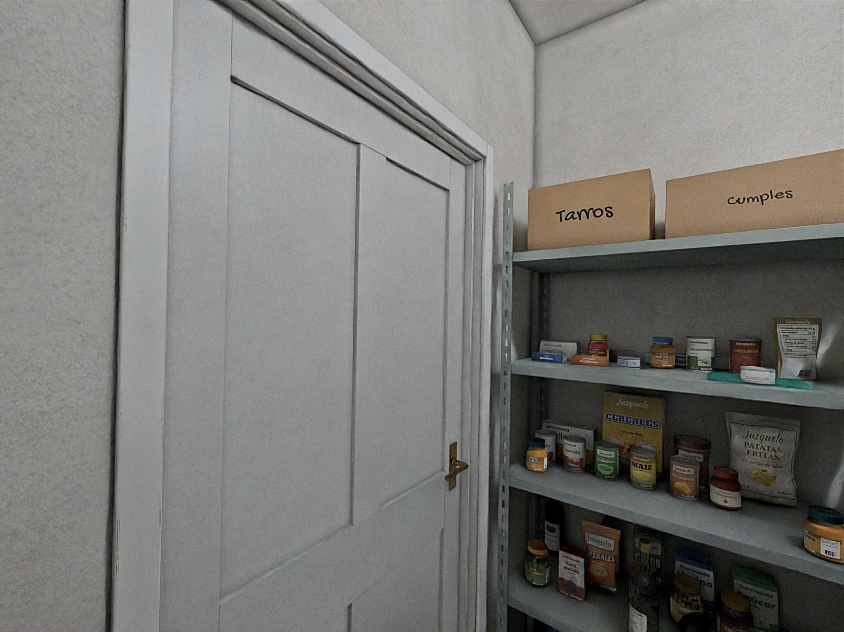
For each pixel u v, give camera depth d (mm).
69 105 441
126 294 475
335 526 865
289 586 753
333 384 856
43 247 425
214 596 635
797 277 1166
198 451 613
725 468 1123
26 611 417
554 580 1352
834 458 1113
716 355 1238
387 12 884
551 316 1611
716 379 997
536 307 1650
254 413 704
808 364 1025
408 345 1075
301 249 784
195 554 611
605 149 1496
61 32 435
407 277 1069
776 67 1203
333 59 788
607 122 1494
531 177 1644
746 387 921
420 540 1108
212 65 625
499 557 1291
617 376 1089
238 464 681
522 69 1550
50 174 429
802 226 869
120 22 479
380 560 968
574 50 1573
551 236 1251
